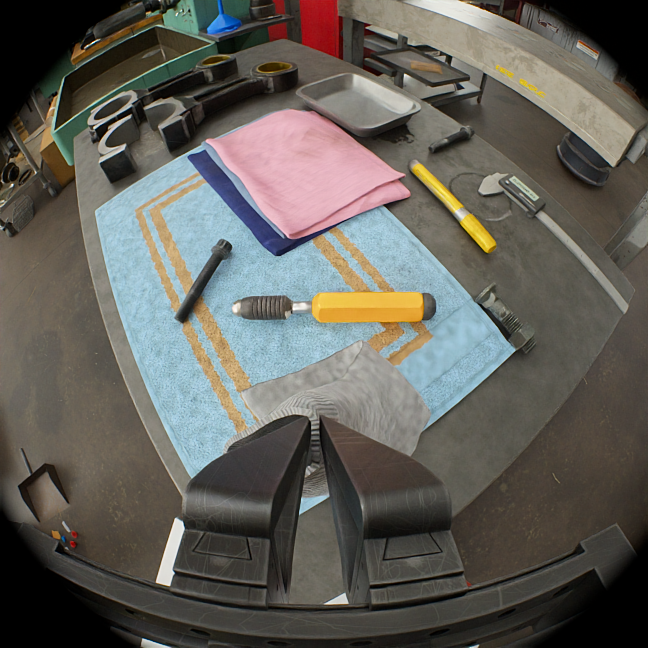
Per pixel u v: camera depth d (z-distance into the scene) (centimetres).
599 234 150.0
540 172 168.2
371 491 6.8
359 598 6.2
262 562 5.5
